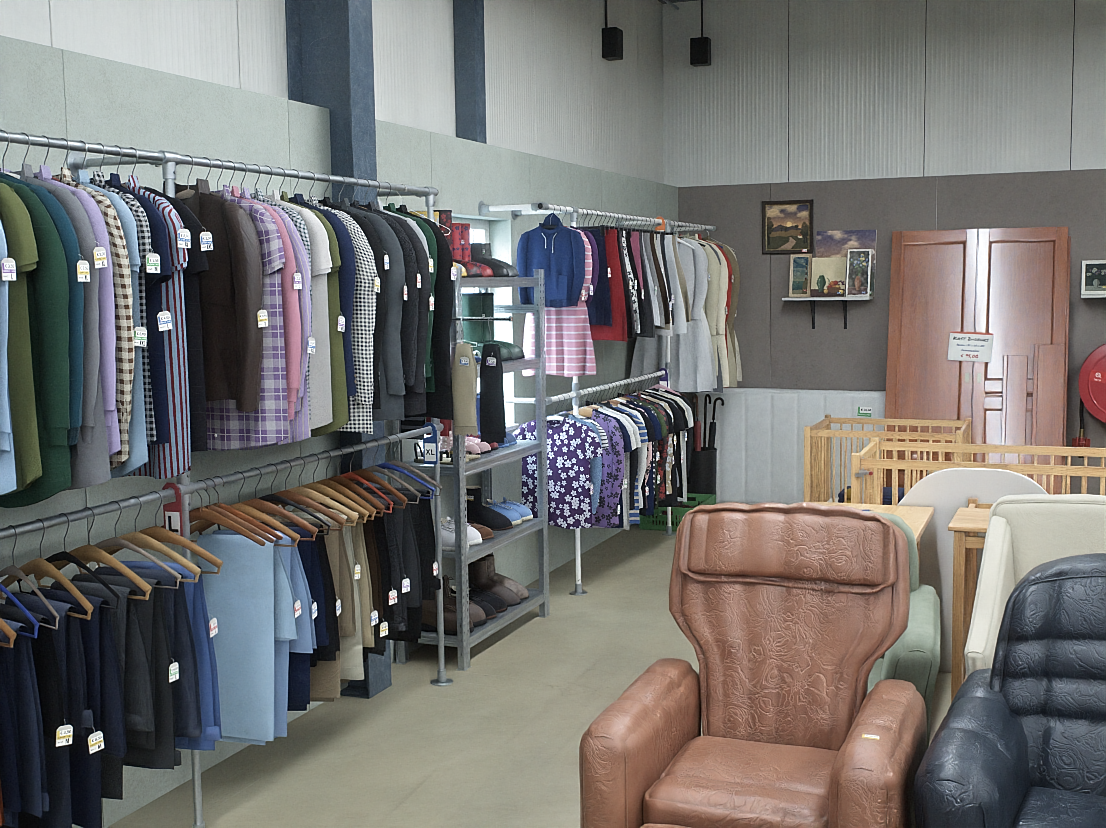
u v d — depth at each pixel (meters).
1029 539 4.343
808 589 3.644
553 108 7.980
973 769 2.969
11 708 3.095
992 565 4.232
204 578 4.235
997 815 2.944
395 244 4.590
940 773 2.974
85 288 3.165
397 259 4.594
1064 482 5.646
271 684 4.201
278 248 3.914
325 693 4.559
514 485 7.197
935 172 9.415
